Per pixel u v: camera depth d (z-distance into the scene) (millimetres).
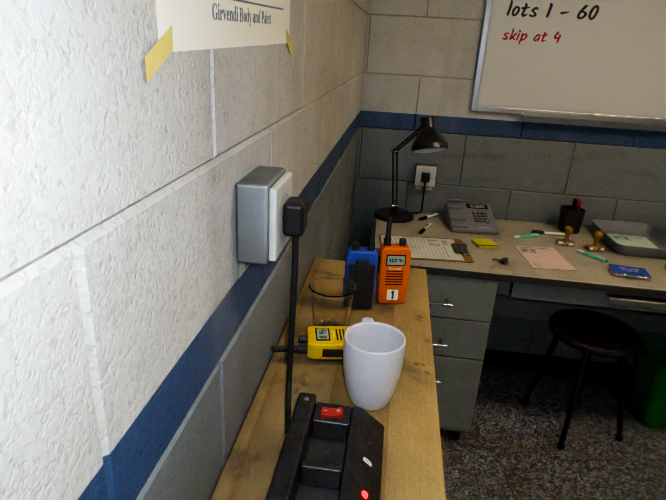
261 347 758
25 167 237
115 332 333
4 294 233
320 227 1281
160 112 365
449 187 2271
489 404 2274
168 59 369
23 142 234
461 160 2222
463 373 1891
